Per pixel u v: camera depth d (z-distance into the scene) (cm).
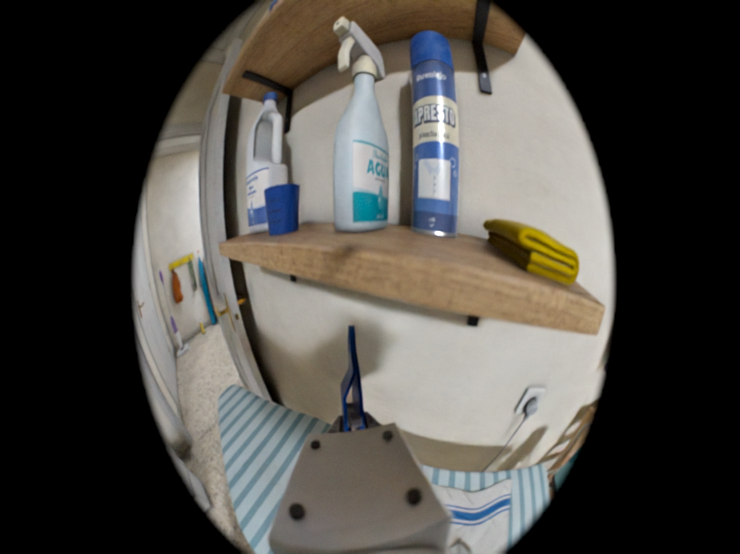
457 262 8.2
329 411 57.4
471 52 11.7
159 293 75.5
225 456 17.5
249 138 20.8
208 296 173.9
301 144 30.2
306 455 5.7
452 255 9.5
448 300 8.6
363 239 13.3
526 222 17.2
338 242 12.3
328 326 41.4
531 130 11.9
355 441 7.2
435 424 36.4
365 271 10.3
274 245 13.7
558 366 17.2
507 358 24.0
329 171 29.5
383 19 11.1
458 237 18.0
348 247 10.6
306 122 28.1
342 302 37.0
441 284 8.5
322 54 17.8
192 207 127.2
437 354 30.6
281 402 89.5
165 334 76.7
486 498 14.7
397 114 21.5
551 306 5.5
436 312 28.5
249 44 7.7
